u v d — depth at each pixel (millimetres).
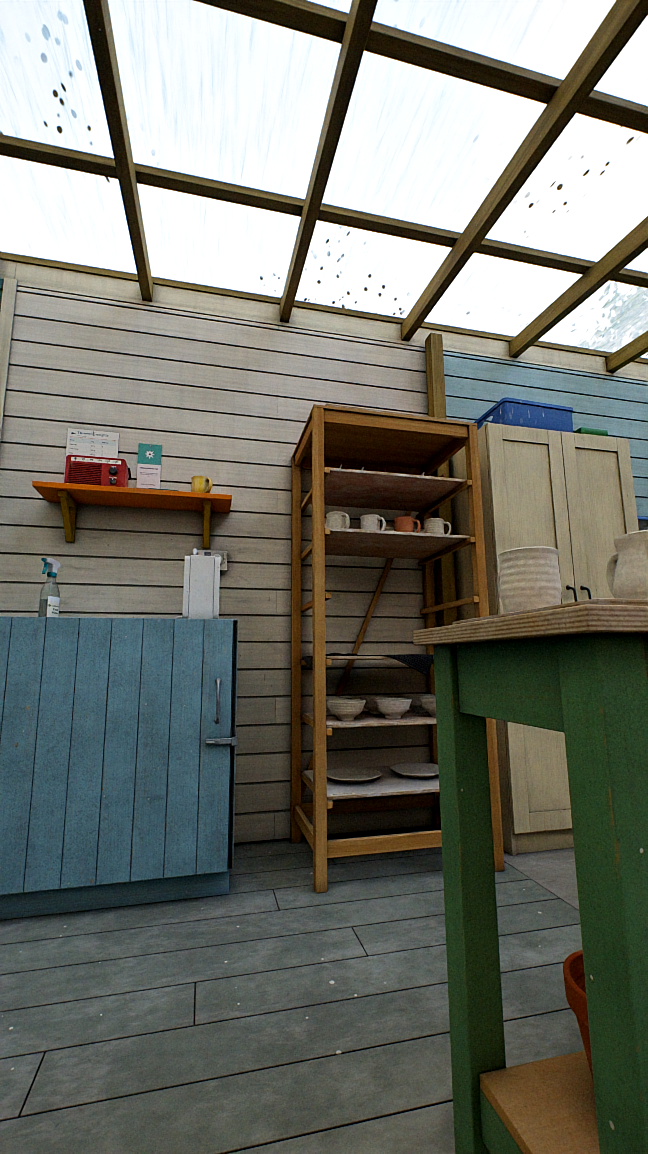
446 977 1173
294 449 2373
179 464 2231
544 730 2005
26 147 1680
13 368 2129
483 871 687
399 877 1717
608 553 2220
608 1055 428
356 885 1658
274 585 2244
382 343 2584
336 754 2187
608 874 434
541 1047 959
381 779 1922
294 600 2210
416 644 784
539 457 2216
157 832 1527
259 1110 828
